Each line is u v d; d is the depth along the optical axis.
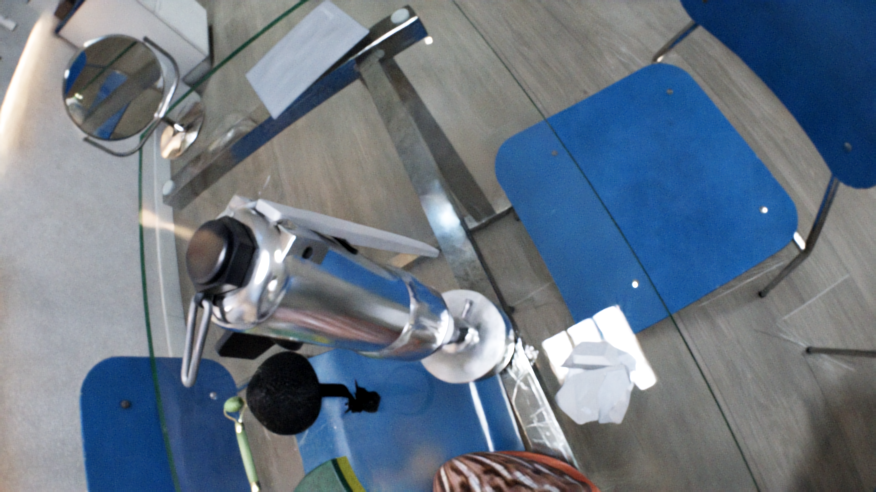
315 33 0.566
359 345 0.180
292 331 0.137
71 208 1.233
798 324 0.846
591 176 0.673
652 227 0.620
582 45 1.250
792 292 0.870
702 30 1.119
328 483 0.350
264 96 0.564
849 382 0.762
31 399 0.839
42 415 0.849
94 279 1.223
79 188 1.299
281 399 0.265
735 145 0.598
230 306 0.118
